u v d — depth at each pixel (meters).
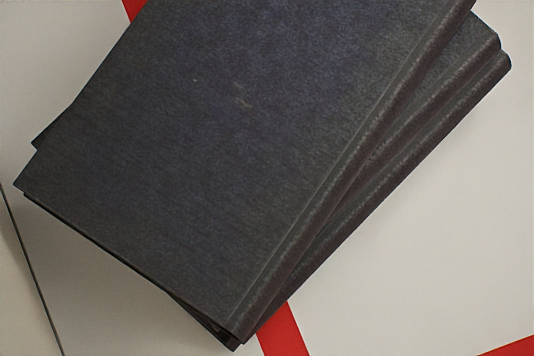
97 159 0.688
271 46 0.697
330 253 0.742
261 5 0.703
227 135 0.686
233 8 0.704
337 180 0.677
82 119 0.694
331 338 0.784
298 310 0.787
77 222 0.680
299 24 0.699
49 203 0.684
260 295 0.666
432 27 0.694
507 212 0.798
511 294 0.789
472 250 0.794
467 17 0.726
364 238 0.796
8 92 0.814
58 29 0.821
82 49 0.819
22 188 0.687
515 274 0.791
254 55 0.696
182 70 0.697
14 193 0.801
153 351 0.783
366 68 0.690
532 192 0.801
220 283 0.667
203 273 0.669
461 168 0.804
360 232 0.796
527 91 0.813
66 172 0.688
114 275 0.792
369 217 0.798
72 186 0.685
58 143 0.692
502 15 0.822
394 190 0.801
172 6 0.707
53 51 0.819
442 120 0.746
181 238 0.674
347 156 0.680
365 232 0.796
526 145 0.806
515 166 0.804
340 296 0.789
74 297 0.789
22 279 0.738
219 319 0.663
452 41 0.724
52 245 0.795
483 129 0.808
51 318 0.787
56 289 0.790
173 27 0.704
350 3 0.700
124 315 0.787
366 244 0.795
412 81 0.692
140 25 0.705
